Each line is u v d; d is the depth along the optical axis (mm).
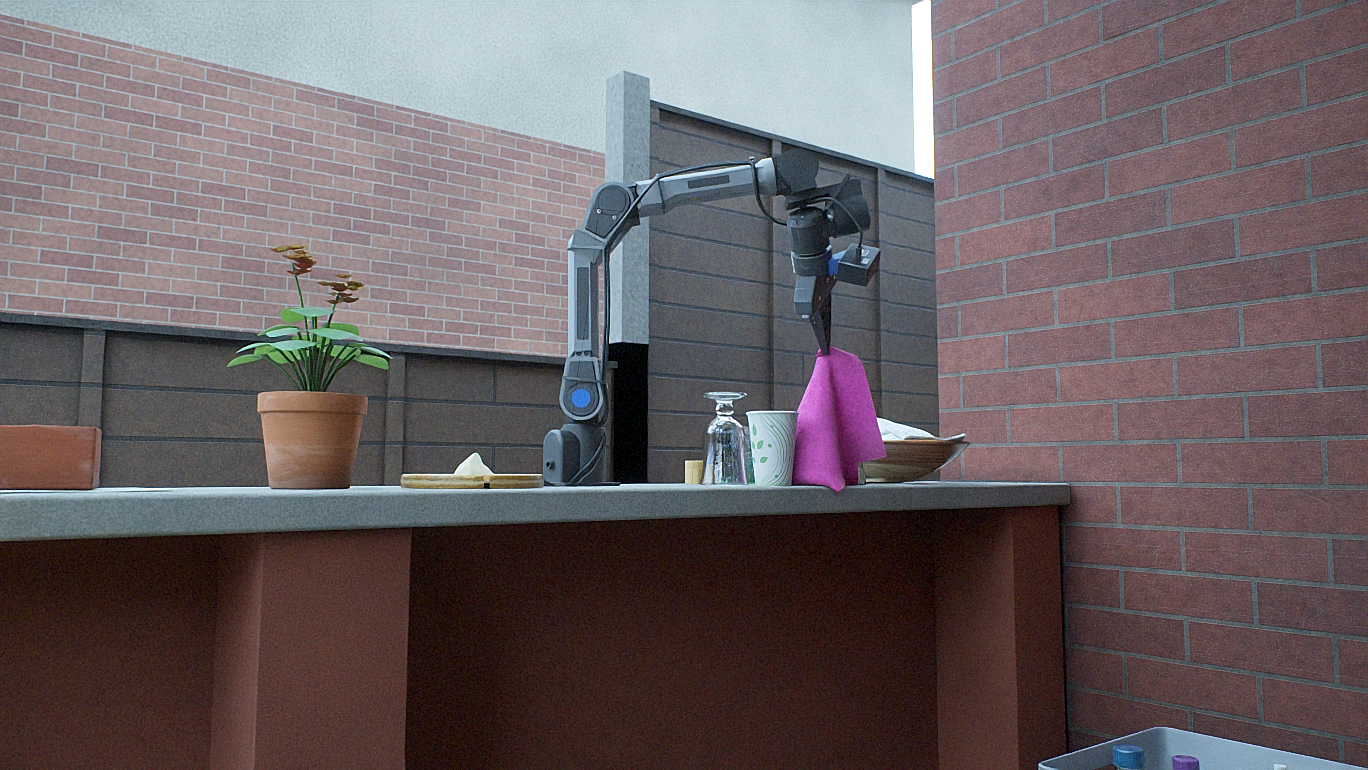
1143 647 1757
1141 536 1772
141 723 1093
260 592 1014
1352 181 1542
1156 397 1765
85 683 1064
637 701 1487
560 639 1416
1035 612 1816
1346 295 1539
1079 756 1375
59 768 1045
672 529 1550
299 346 1112
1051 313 1939
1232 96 1692
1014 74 2038
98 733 1068
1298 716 1557
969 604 1853
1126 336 1816
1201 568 1687
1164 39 1792
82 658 1064
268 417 1150
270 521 1005
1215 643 1662
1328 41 1580
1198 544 1693
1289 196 1612
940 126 2180
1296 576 1571
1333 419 1543
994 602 1811
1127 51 1847
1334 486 1537
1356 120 1542
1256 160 1655
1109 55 1875
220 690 1111
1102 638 1818
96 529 912
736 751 1595
